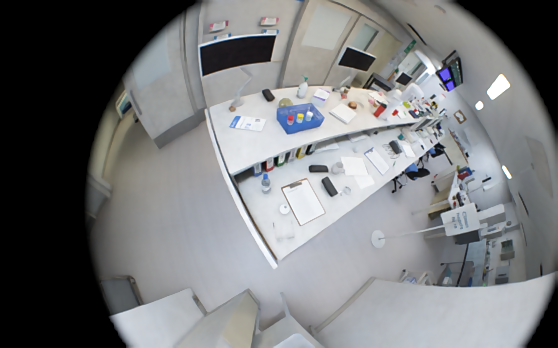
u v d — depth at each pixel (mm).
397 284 1426
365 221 2170
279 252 878
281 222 939
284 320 819
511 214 2653
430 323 683
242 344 482
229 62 418
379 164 1477
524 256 1182
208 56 287
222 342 368
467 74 937
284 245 904
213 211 1418
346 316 1418
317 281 1656
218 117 705
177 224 1165
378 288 1593
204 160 1502
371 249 2070
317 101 1028
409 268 2264
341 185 1205
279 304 1407
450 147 4732
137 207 843
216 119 696
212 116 688
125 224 639
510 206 2905
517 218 2201
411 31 1082
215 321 657
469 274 1787
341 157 1293
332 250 1847
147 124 656
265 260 1512
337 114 1090
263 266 1483
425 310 836
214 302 1113
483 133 3234
